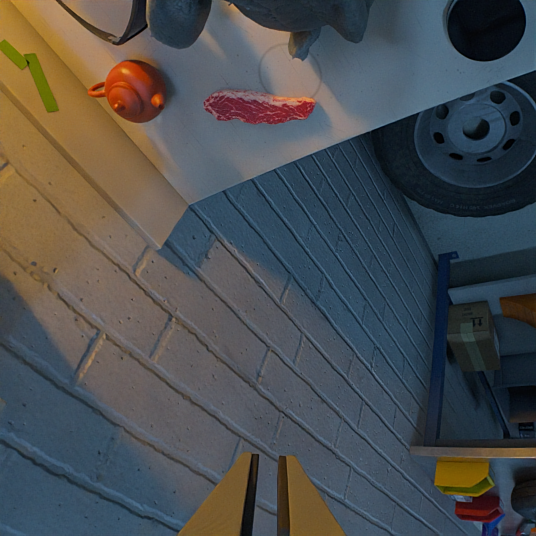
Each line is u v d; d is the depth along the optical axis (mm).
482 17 307
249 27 409
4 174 445
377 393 1087
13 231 444
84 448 457
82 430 460
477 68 364
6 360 410
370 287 1175
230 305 708
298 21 300
